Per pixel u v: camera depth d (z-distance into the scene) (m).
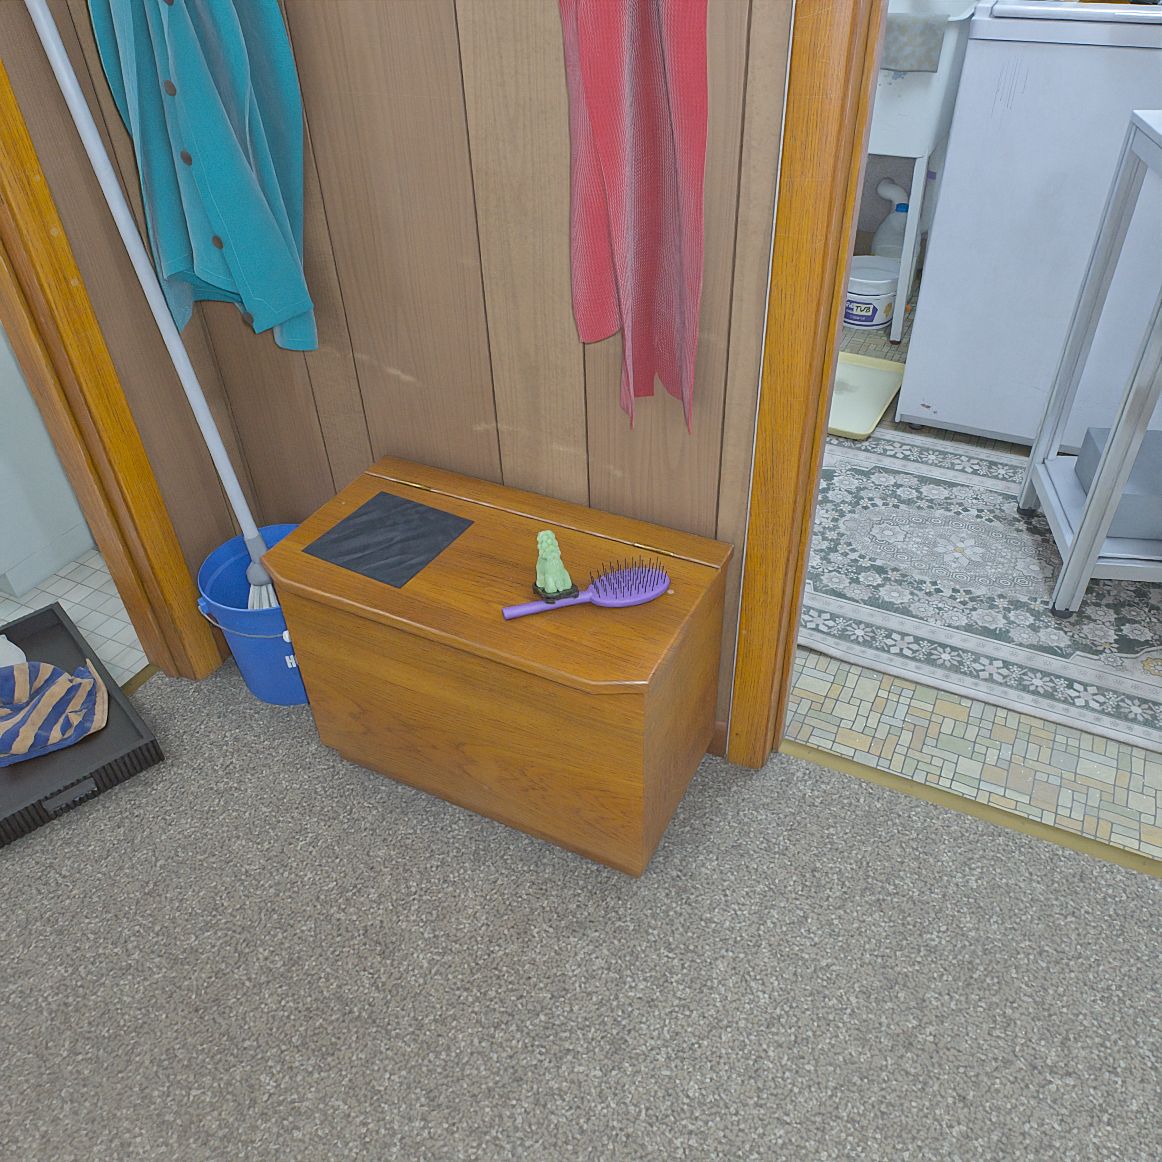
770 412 1.217
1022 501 2.138
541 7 1.068
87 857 1.529
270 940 1.407
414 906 1.443
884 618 1.911
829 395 1.242
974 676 1.774
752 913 1.418
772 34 0.980
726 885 1.456
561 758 1.345
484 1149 1.179
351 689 1.492
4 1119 1.223
